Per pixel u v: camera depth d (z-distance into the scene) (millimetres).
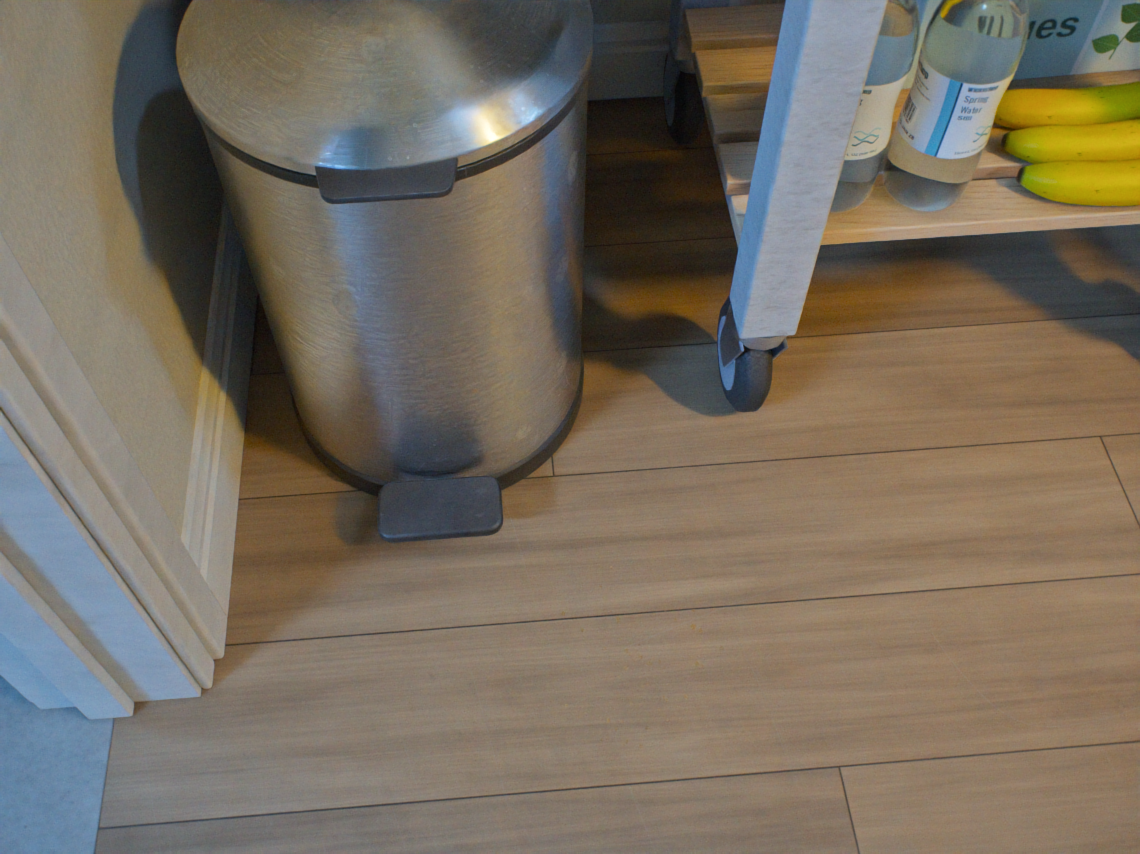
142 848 737
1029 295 1005
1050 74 897
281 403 944
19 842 740
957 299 1003
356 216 624
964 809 746
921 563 852
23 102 562
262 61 609
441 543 866
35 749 776
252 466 908
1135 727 777
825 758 767
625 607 833
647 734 777
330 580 848
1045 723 779
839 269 1026
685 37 989
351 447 844
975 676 799
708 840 736
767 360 861
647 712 787
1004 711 784
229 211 966
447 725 783
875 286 1013
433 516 829
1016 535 865
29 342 514
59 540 601
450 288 681
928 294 1007
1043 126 825
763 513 878
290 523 877
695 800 751
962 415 930
